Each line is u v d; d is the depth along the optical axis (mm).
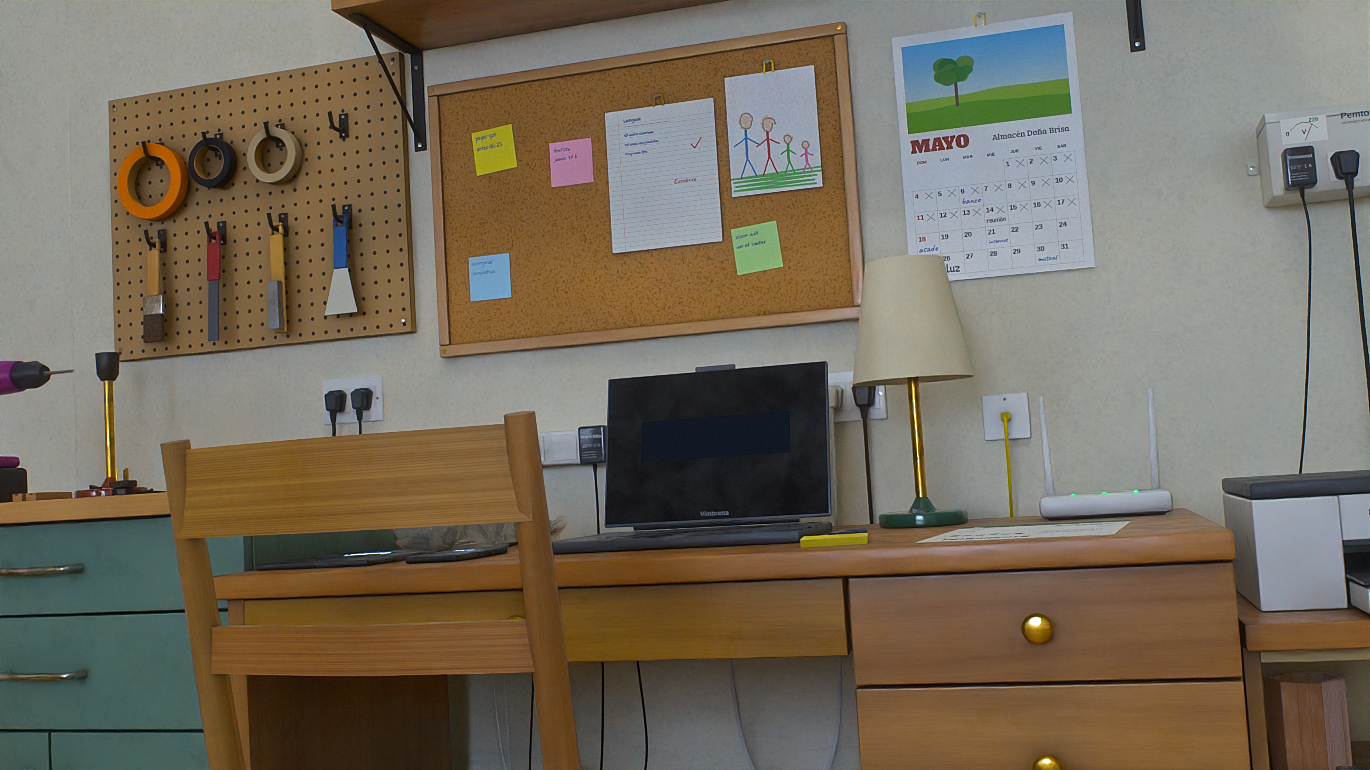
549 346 2266
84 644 1851
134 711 1822
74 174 2589
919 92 2129
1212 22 2011
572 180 2276
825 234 2148
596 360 2261
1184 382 1994
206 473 1255
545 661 1150
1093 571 1399
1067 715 1398
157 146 2469
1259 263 1974
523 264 2293
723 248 2194
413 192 2377
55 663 1863
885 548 1443
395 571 1606
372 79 2389
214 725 1279
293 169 2396
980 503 2069
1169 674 1372
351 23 2432
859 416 2122
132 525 1839
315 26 2453
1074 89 2061
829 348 2150
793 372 1918
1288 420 1951
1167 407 1999
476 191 2326
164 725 1807
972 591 1433
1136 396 2013
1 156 2642
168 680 1809
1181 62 2021
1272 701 1686
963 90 2109
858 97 2159
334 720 1870
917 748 1440
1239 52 1998
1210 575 1367
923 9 2137
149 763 1810
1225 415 1976
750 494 1883
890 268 1861
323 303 2392
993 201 2085
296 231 2416
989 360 2077
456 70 2366
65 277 2581
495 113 2325
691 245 2210
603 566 1531
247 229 2445
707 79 2219
